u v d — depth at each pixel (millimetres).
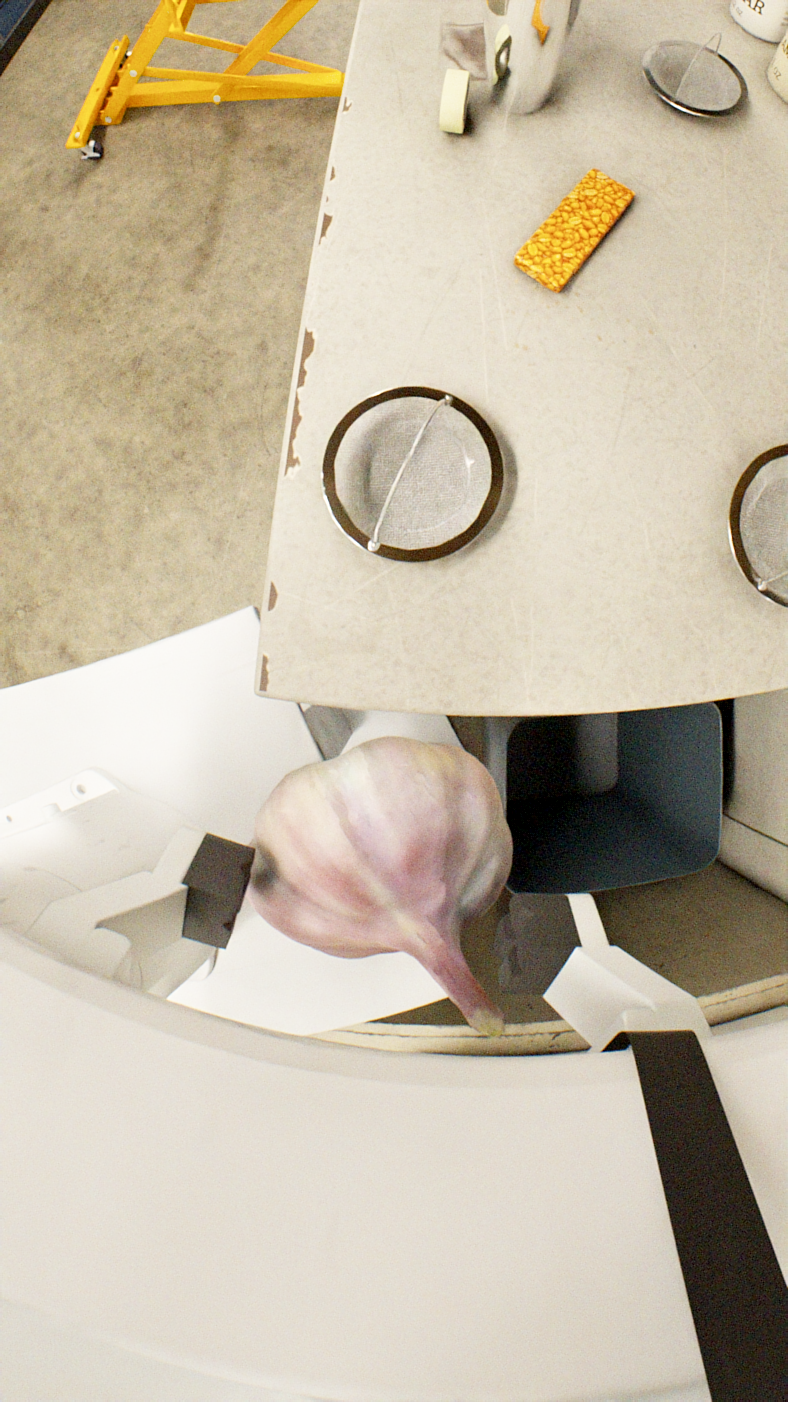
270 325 1463
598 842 656
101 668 354
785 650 309
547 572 351
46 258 1573
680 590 339
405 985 224
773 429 395
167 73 1653
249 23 2119
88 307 1489
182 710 342
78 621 1066
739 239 486
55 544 1155
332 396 418
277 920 70
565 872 566
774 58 586
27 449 1274
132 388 1369
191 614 1093
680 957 358
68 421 1318
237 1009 201
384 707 307
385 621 336
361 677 317
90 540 1167
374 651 326
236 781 316
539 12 452
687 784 652
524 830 736
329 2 2177
